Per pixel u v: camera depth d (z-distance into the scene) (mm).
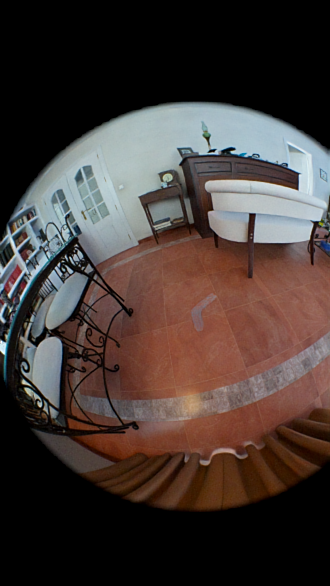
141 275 1287
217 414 496
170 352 749
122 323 948
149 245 1746
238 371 616
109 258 1889
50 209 605
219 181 513
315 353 538
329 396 331
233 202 611
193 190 1074
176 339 795
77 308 500
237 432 411
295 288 851
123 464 174
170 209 1566
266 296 862
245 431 404
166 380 649
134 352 782
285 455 119
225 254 1244
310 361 524
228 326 786
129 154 638
